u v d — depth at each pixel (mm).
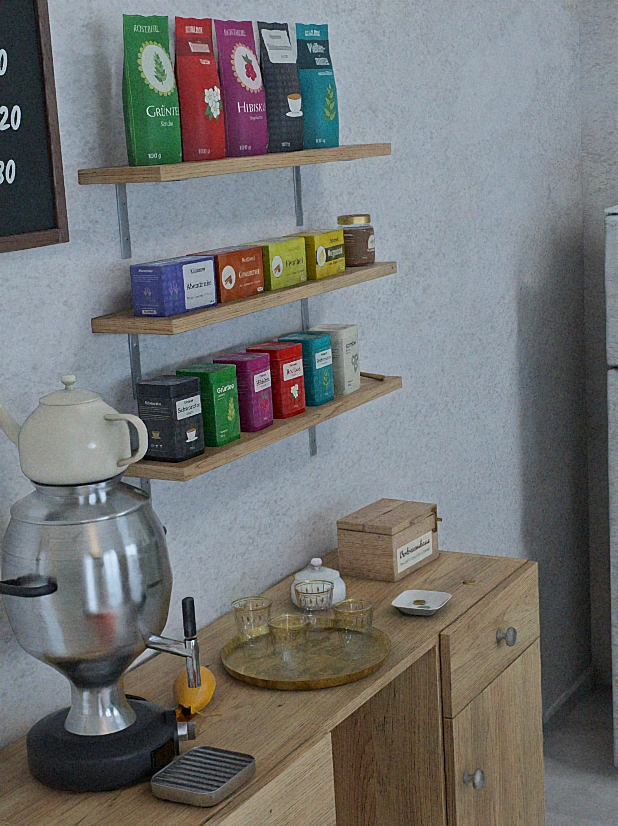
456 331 3334
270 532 2644
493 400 3550
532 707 2698
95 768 1833
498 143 3499
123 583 1794
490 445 3547
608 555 4230
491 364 3528
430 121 3156
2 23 1932
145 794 1841
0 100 1936
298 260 2437
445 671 2360
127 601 1798
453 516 3370
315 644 2314
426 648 2314
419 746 2402
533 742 2712
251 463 2574
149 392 2155
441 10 3178
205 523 2453
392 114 2994
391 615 2441
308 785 1950
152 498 2315
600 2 3914
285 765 1905
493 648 2513
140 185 2247
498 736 2554
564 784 3693
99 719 1885
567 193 3942
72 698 1904
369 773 2463
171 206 2322
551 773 3758
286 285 2405
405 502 2747
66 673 1862
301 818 1938
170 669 2258
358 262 2648
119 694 1902
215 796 1792
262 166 2273
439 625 2380
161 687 2188
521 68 3605
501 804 2583
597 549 4243
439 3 3167
